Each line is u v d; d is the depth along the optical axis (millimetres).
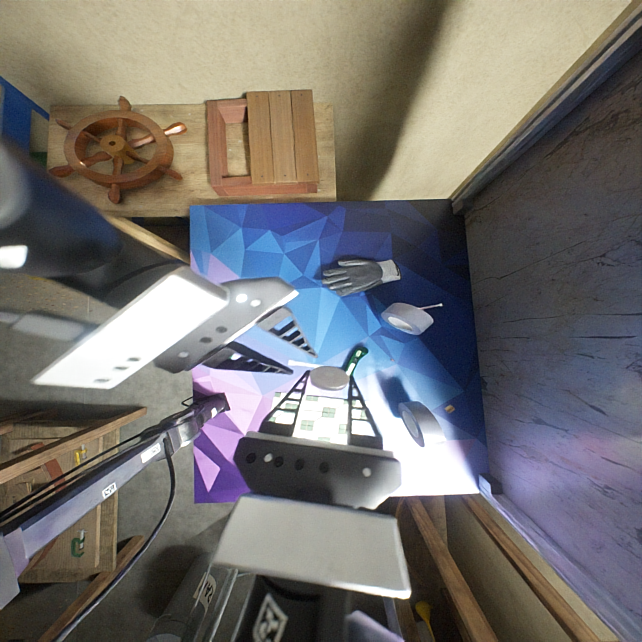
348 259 526
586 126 286
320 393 505
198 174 604
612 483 279
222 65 535
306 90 560
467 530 1029
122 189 600
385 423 502
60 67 533
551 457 355
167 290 64
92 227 65
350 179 952
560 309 329
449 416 504
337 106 639
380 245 529
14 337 1402
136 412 1299
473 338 516
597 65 250
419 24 469
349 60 530
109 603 1304
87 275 83
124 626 1296
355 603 1312
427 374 509
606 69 256
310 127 553
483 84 588
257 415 501
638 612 262
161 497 1345
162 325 72
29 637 1289
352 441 149
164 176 603
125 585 1311
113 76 554
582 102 289
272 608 82
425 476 495
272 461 132
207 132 612
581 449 312
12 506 190
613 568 283
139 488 1347
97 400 1380
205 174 604
